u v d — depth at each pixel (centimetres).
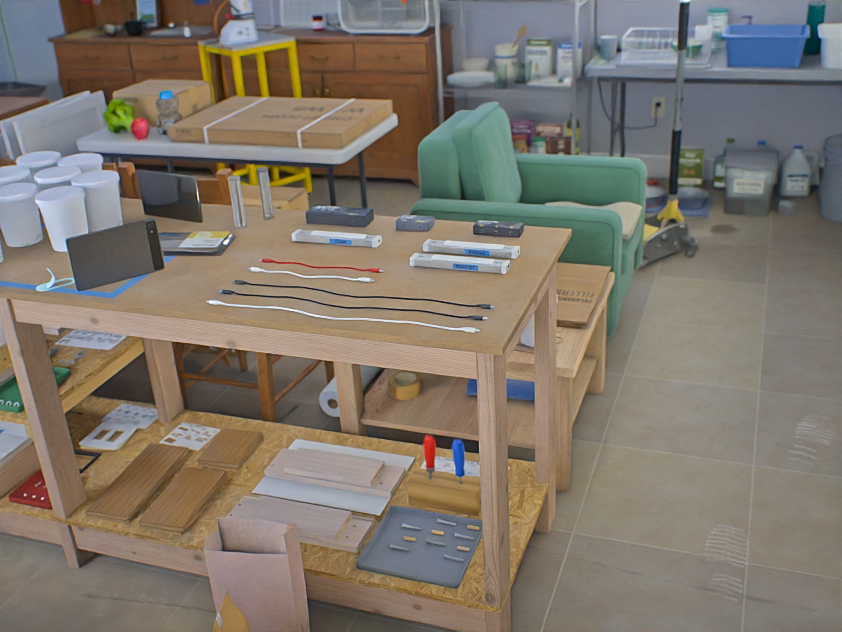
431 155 338.0
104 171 253.0
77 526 254.0
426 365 193.4
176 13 599.1
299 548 220.1
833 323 365.8
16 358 232.5
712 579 242.3
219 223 252.6
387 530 240.5
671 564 248.2
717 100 512.1
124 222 257.7
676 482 280.1
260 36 516.2
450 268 215.3
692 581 242.1
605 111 522.8
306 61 537.3
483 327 187.8
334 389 320.4
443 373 192.8
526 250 223.1
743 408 314.6
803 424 304.0
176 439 285.4
